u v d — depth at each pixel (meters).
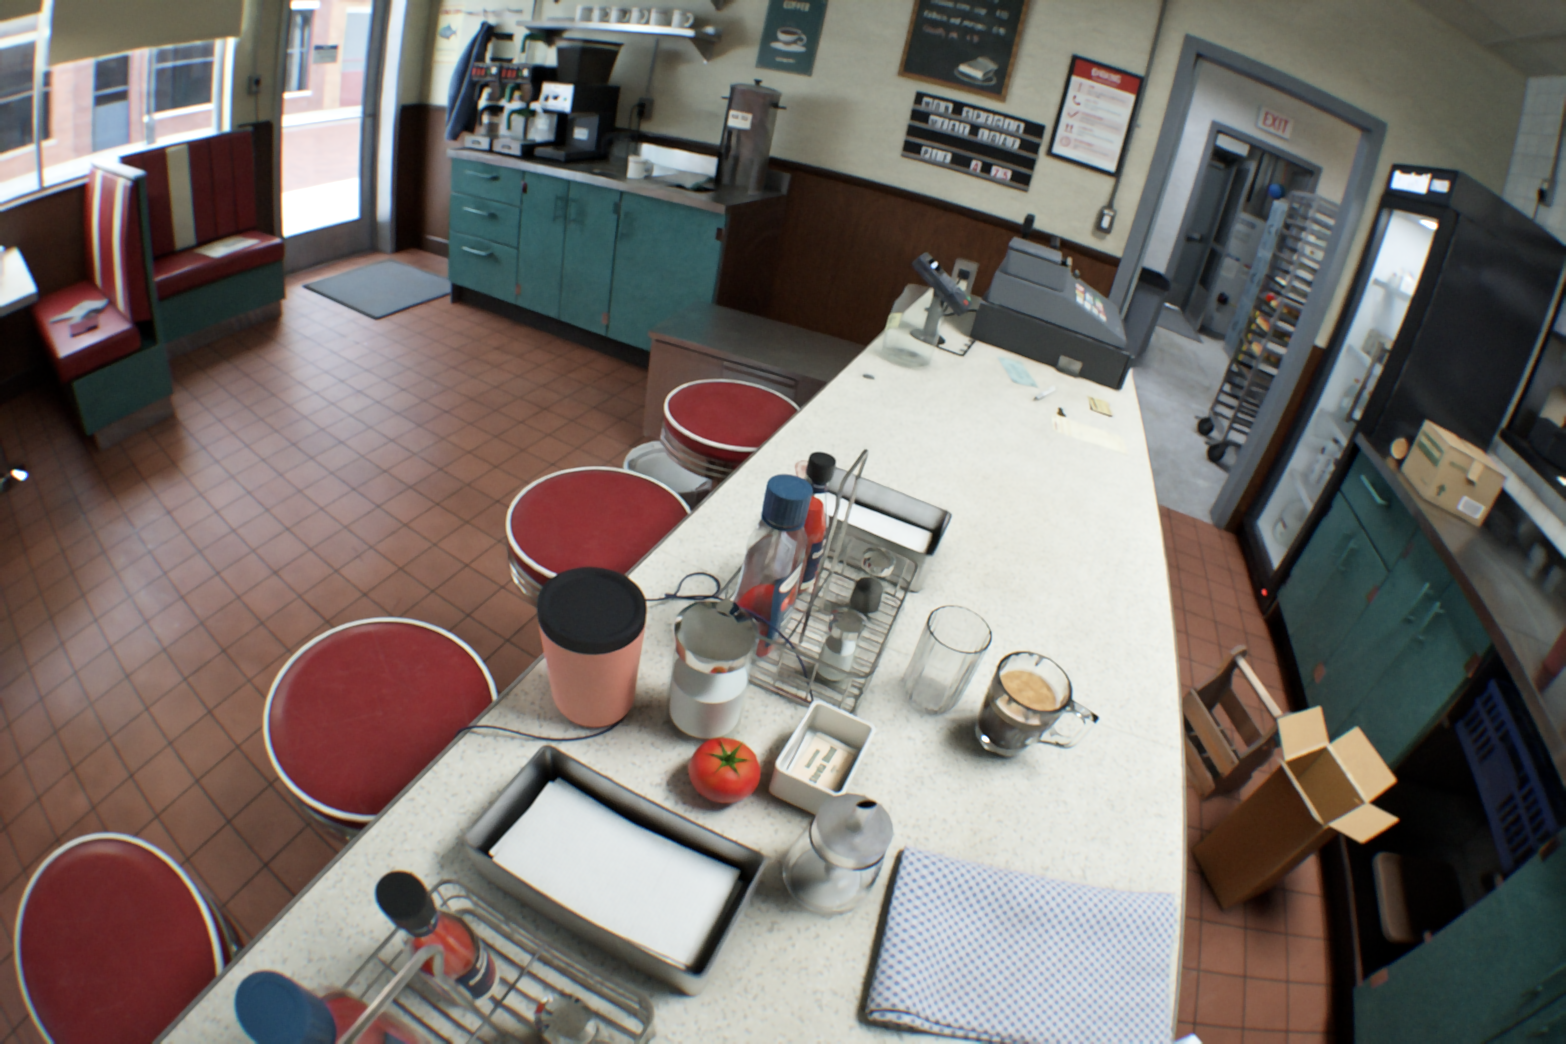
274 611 1.462
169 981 0.290
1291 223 3.291
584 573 0.542
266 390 2.351
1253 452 2.819
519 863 0.393
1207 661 2.116
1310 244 3.041
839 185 3.094
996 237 2.930
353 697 0.725
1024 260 1.605
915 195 2.971
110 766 0.840
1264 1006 0.955
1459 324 1.674
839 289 3.305
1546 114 1.442
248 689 1.225
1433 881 1.046
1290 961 1.059
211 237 2.564
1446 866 1.073
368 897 0.342
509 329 3.360
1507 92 1.633
